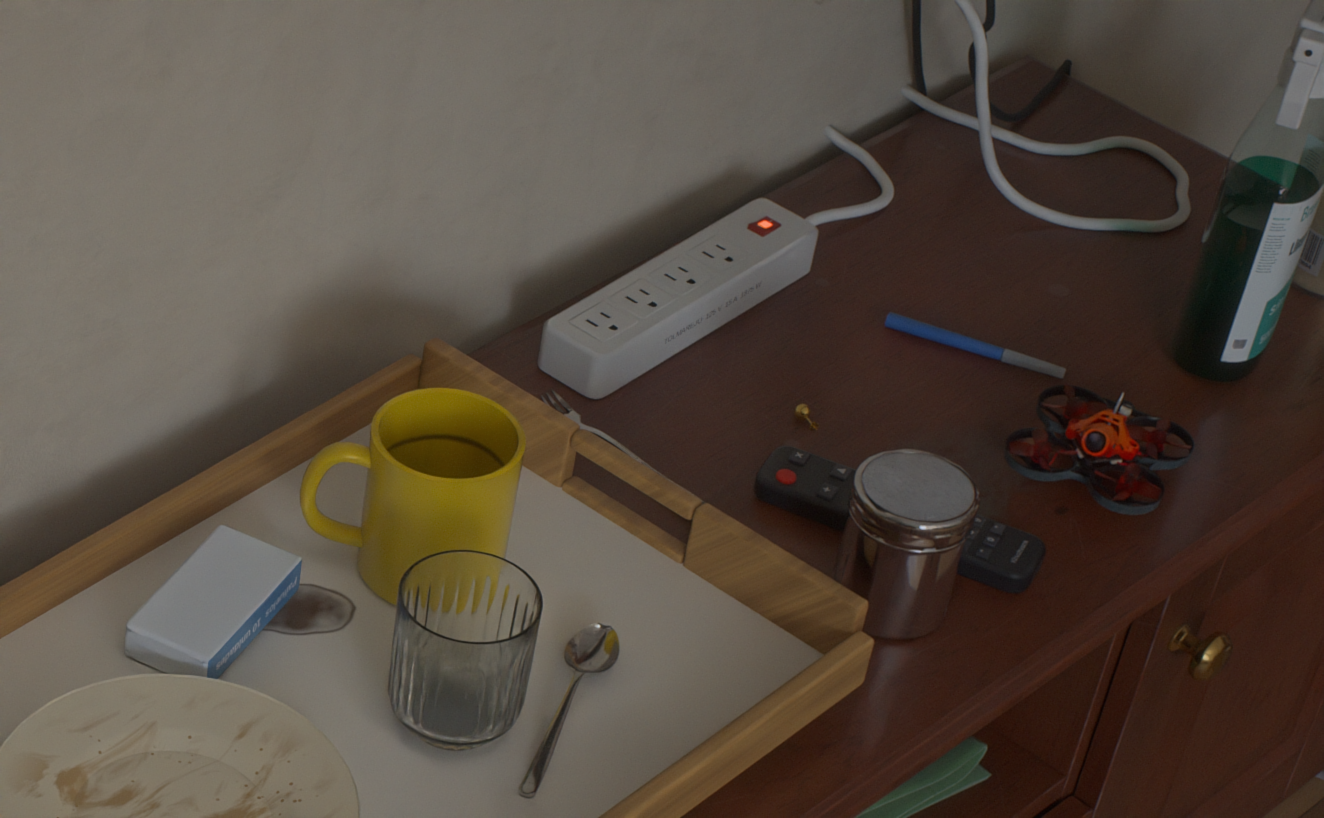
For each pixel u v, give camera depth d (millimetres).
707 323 2029
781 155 2194
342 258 1901
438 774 1684
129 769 1667
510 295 2052
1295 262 1979
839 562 1823
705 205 2160
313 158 1828
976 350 2031
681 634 1777
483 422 1776
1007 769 2054
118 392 1821
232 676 1734
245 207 1809
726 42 2066
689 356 2020
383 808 1663
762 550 1770
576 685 1721
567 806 1670
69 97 1655
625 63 1998
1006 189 2140
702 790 1679
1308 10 1868
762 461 1943
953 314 2068
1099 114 2259
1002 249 2126
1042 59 2384
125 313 1786
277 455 1852
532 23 1905
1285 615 2117
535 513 1851
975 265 2111
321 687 1731
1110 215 2163
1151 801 2146
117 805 1647
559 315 1989
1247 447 1976
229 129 1761
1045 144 2212
